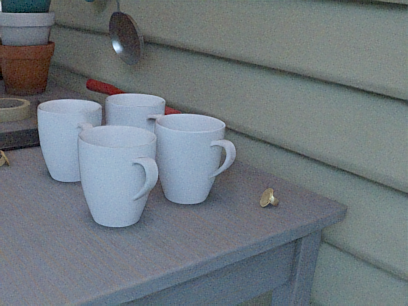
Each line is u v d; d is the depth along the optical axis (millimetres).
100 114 673
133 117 700
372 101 651
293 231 602
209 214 618
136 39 984
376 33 626
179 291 551
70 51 1276
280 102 768
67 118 636
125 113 699
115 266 488
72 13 1236
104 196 541
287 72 756
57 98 1148
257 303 873
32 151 789
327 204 670
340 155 691
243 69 824
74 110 714
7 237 521
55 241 524
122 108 697
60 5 1288
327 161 708
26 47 1106
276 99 774
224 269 590
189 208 630
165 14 951
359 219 686
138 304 517
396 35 605
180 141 599
